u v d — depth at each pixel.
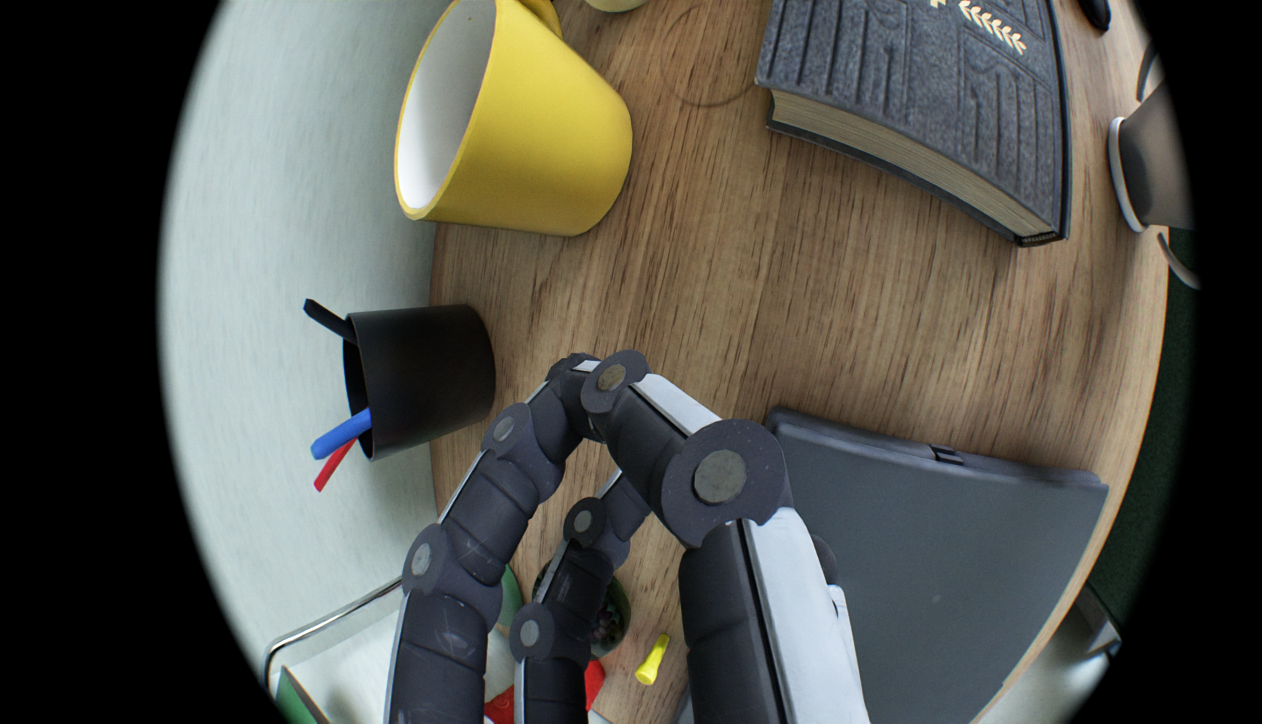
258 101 0.055
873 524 0.103
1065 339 0.082
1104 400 0.063
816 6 0.091
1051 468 0.078
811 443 0.113
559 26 0.147
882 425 0.125
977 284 0.105
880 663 0.097
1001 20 0.060
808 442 0.113
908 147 0.097
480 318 0.213
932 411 0.115
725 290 0.149
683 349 0.158
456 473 0.247
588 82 0.122
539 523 0.205
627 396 0.060
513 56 0.081
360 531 0.179
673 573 0.166
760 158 0.141
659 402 0.056
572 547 0.079
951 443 0.111
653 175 0.160
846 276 0.129
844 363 0.131
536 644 0.058
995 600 0.074
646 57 0.159
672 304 0.159
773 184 0.139
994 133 0.069
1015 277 0.096
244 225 0.067
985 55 0.066
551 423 0.070
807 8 0.092
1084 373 0.074
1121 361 0.056
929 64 0.077
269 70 0.055
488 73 0.074
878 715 0.093
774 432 0.120
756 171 0.142
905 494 0.098
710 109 0.148
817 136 0.127
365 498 0.190
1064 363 0.082
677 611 0.166
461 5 0.088
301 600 0.085
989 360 0.103
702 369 0.155
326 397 0.154
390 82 0.160
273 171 0.084
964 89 0.073
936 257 0.113
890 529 0.100
